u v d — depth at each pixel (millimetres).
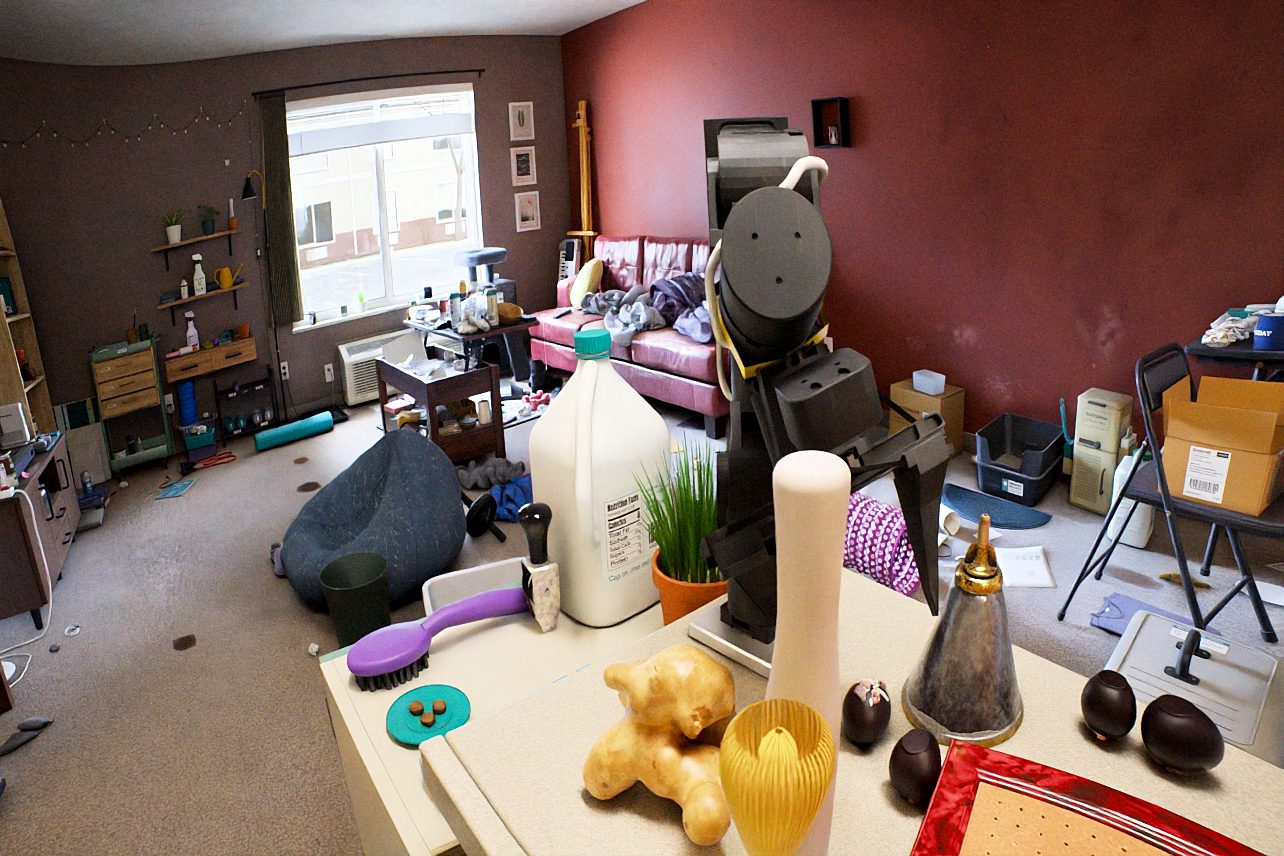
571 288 5859
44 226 4199
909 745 385
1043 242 3075
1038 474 2906
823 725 300
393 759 639
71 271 4336
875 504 2592
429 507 2774
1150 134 2576
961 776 359
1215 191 2447
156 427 4874
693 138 5182
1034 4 2856
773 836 278
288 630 2629
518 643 813
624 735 415
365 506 3015
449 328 4206
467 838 432
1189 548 2448
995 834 322
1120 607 2143
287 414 5507
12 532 2511
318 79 5197
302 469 4387
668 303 4809
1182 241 2548
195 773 1862
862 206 4041
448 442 3983
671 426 4534
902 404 3704
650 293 5022
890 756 398
